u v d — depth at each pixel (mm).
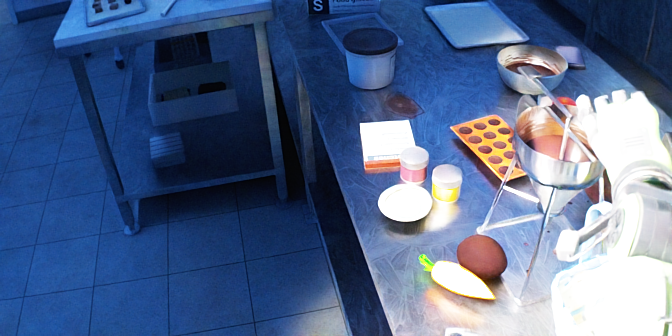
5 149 2940
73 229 2403
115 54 3533
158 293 2103
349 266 1906
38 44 4056
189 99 2615
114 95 3324
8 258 2267
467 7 1793
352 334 1687
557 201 838
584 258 775
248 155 2427
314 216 2377
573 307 817
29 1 4401
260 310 2025
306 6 1865
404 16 1761
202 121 2658
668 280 420
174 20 1883
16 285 2142
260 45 2031
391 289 921
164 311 2033
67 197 2582
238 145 2489
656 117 565
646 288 420
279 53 3161
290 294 2079
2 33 4331
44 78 3587
